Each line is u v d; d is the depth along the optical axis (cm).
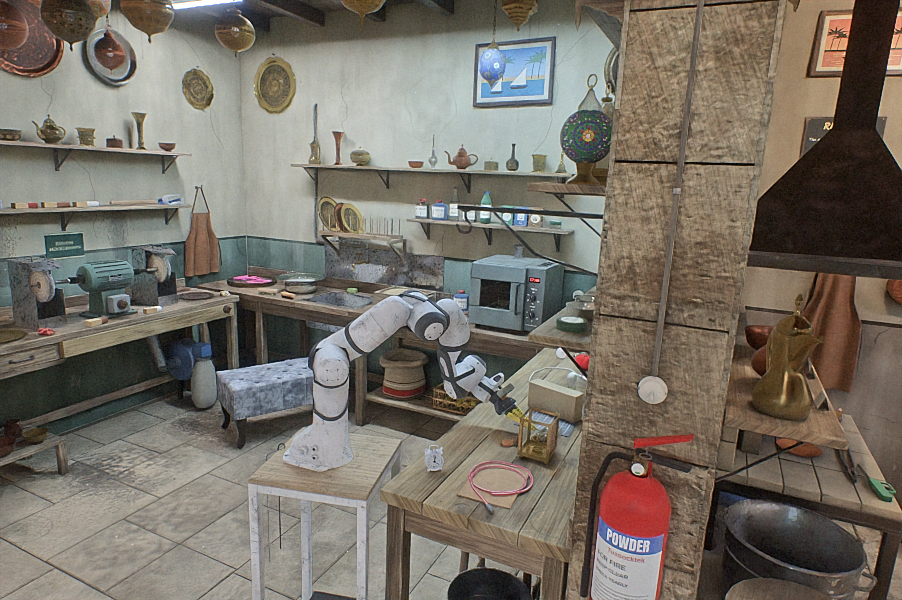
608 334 128.3
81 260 378.2
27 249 347.9
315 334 491.1
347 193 451.1
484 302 376.0
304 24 441.2
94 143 376.0
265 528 290.3
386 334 176.9
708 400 121.4
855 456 221.5
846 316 316.9
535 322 347.3
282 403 379.9
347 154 444.8
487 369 423.8
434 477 181.2
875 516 186.4
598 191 131.3
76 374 385.0
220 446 373.7
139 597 240.4
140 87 399.6
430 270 429.2
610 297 126.6
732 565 175.9
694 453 124.6
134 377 424.7
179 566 260.0
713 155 112.9
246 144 487.8
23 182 341.2
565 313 168.8
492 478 181.3
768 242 193.6
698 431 123.4
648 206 119.7
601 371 130.6
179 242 444.8
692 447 124.6
